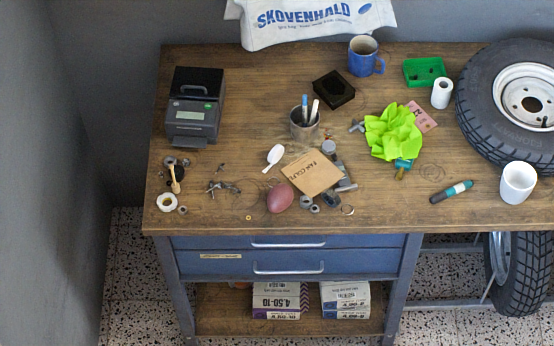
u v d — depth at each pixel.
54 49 2.310
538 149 2.011
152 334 2.821
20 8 1.992
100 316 2.849
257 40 2.008
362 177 2.094
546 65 2.175
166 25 2.286
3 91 1.876
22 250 2.006
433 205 2.046
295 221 2.027
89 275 2.707
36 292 2.112
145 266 2.964
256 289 2.685
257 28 1.976
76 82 2.487
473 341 2.791
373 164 2.114
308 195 2.041
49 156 2.263
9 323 1.885
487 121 2.058
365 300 2.612
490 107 2.083
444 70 2.246
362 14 1.955
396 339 2.802
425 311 2.857
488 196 2.058
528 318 2.832
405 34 2.322
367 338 2.806
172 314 2.862
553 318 2.829
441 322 2.833
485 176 2.091
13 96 1.950
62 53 2.375
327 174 2.083
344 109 2.211
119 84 2.499
